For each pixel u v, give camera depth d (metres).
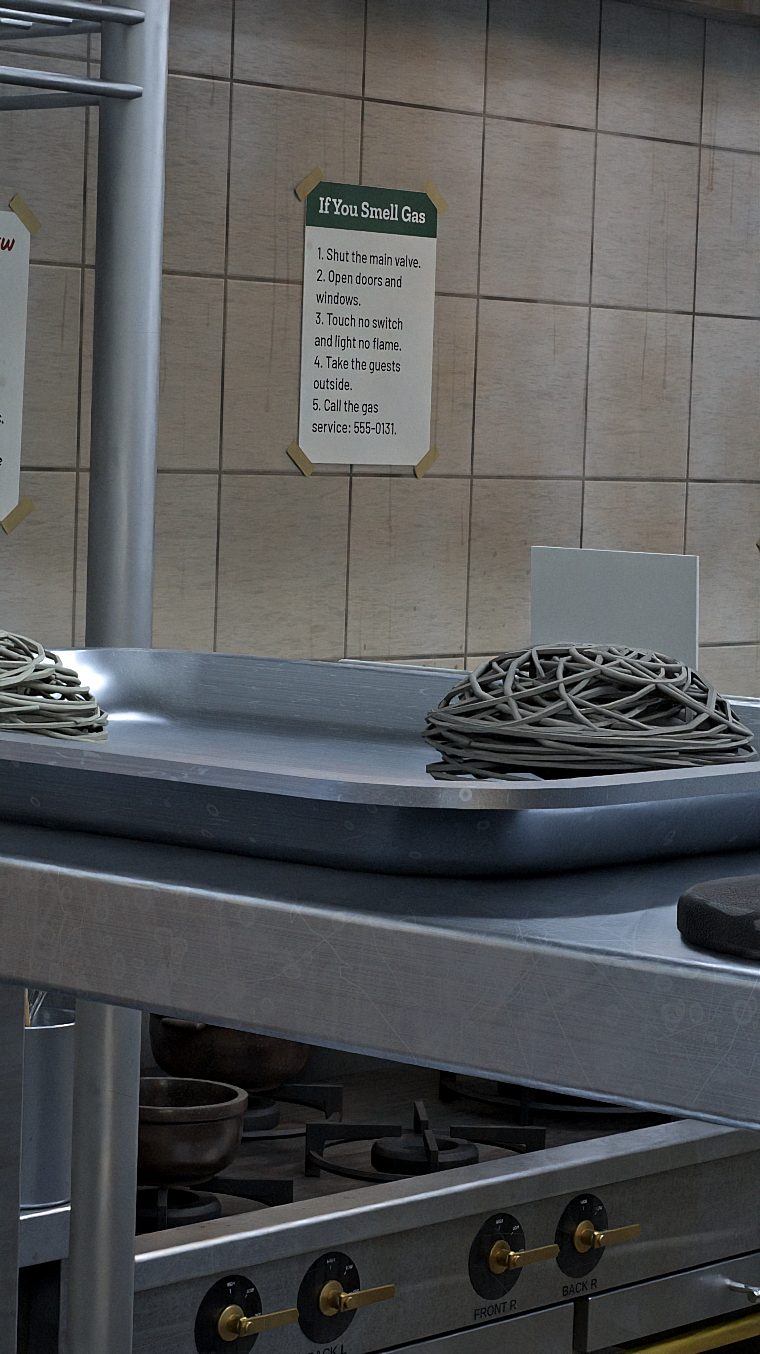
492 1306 3.046
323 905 0.655
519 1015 0.621
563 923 0.637
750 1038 0.587
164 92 1.261
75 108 3.351
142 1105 2.976
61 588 3.384
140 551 1.268
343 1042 0.651
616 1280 3.180
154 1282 2.698
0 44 3.274
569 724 0.805
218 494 3.538
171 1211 2.880
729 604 4.215
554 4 3.881
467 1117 3.468
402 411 3.738
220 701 1.005
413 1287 2.964
